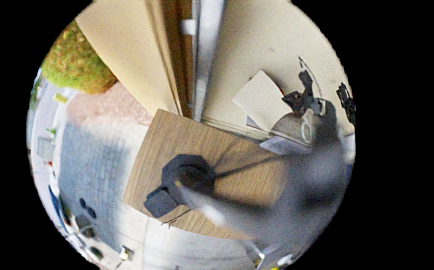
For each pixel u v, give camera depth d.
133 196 0.386
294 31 0.125
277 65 0.341
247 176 0.403
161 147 0.430
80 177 1.241
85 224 0.847
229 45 0.355
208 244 1.058
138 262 0.853
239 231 0.073
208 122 1.308
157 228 1.127
